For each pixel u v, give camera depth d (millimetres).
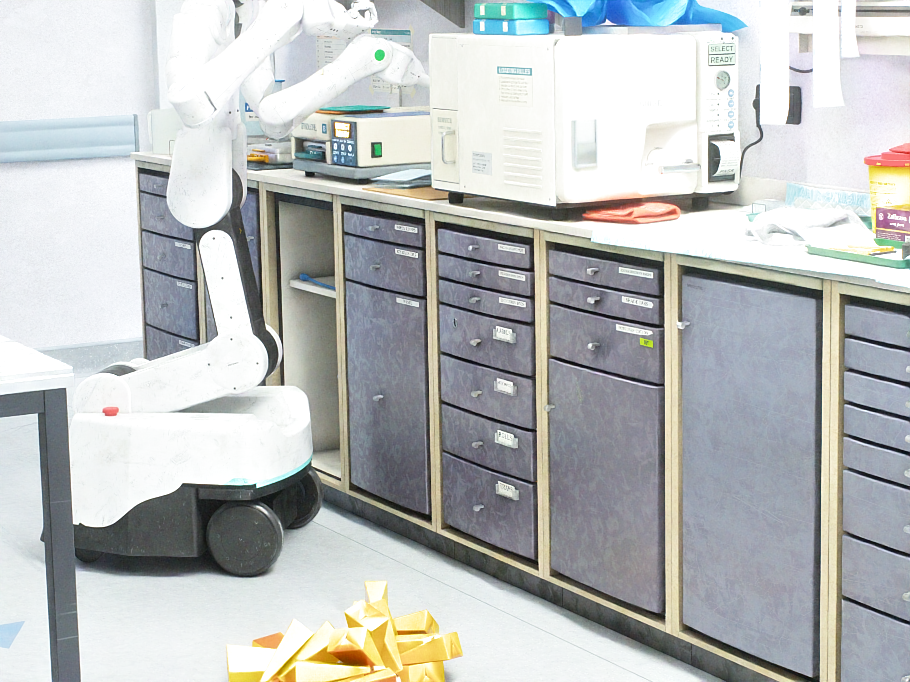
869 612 3894
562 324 4710
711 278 4234
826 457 3972
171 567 5346
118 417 5296
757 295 4086
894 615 3832
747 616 4214
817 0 4327
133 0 7944
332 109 5824
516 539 4976
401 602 5007
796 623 4089
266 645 4563
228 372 5313
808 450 4009
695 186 4802
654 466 4452
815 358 3971
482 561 5245
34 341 7931
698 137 4794
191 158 5238
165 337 6747
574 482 4718
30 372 3526
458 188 5043
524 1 4978
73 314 7992
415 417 5354
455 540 5249
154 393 5352
